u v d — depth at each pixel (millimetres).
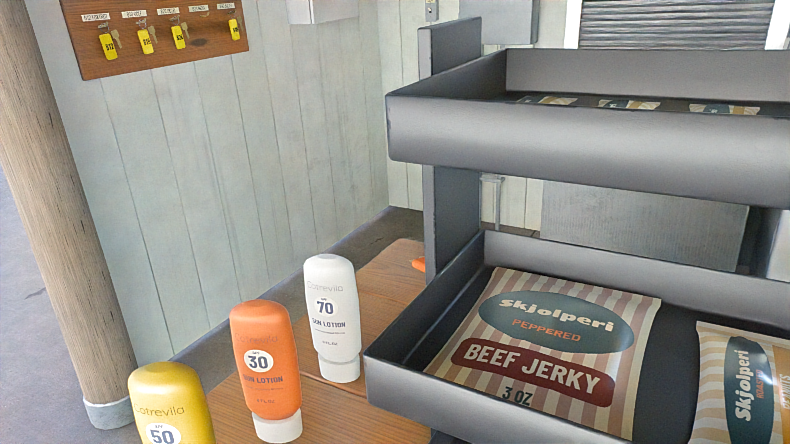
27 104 1484
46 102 1526
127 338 1887
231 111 2274
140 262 2016
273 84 2460
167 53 1951
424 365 432
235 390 679
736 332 438
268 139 2491
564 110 299
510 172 329
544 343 418
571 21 2031
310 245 2895
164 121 2007
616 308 462
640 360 411
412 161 360
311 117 2730
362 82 3070
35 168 1539
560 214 2158
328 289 623
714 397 364
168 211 2086
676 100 471
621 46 1987
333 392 667
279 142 2556
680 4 1851
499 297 485
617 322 442
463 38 450
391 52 3147
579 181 310
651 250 2036
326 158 2893
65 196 1606
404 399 378
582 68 501
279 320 536
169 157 2051
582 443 316
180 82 2040
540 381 384
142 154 1952
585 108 293
